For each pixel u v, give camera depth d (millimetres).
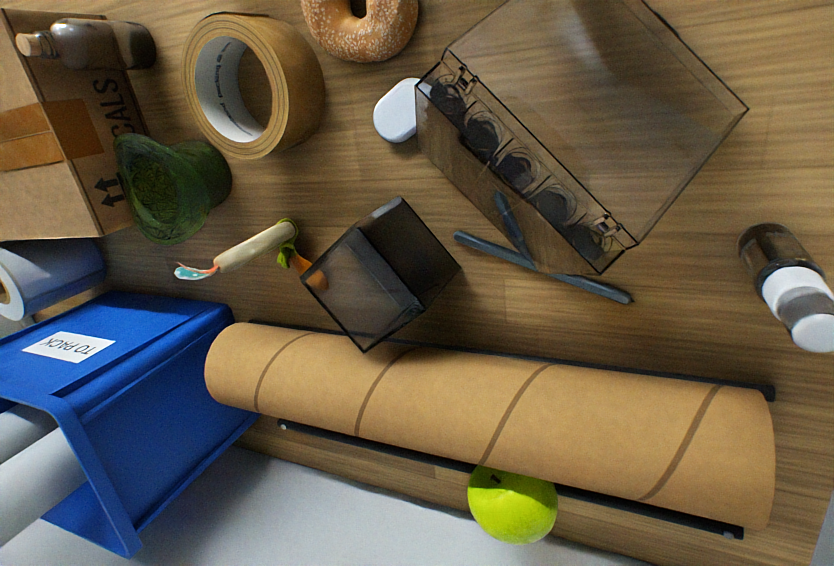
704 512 290
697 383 316
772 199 284
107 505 409
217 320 520
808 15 246
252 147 371
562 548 469
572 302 366
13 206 476
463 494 508
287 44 344
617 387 318
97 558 527
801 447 339
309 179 420
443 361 373
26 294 531
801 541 369
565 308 370
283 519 543
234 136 384
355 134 383
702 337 335
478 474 418
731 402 291
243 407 454
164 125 466
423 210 386
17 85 394
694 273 320
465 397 346
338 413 391
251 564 496
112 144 444
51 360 461
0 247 531
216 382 448
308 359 411
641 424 297
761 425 276
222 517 556
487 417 335
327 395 393
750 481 269
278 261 447
